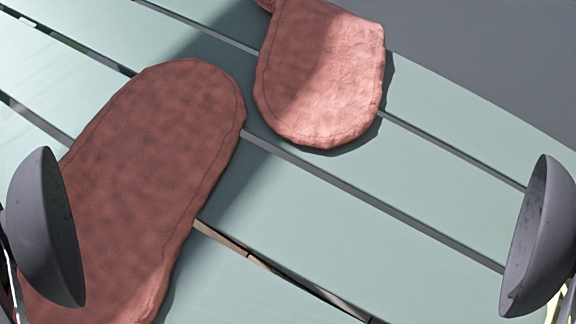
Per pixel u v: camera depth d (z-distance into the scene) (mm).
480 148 235
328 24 253
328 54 246
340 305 886
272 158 217
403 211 210
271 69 239
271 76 236
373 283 189
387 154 226
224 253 189
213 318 174
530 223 106
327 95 234
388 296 187
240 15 268
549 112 471
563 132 478
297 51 246
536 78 450
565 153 243
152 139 207
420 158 227
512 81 474
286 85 234
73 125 214
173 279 181
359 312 882
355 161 221
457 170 226
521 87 472
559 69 423
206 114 218
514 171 230
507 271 106
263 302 180
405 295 188
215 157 207
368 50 251
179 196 194
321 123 224
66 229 111
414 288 190
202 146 209
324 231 200
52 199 107
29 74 228
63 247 108
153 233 183
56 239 107
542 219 74
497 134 243
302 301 182
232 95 227
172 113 215
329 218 204
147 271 175
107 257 176
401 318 182
